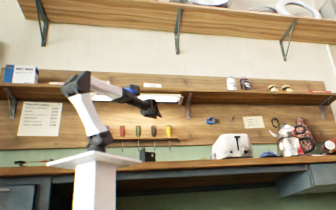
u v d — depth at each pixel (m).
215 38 2.793
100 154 1.197
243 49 2.825
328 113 2.743
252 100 2.505
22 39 2.304
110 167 1.307
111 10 2.363
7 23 2.326
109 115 2.211
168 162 1.574
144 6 2.362
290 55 2.947
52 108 2.125
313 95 2.544
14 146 1.963
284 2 2.941
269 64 2.832
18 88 1.951
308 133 2.474
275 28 2.786
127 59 2.466
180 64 2.578
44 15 2.331
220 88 2.554
